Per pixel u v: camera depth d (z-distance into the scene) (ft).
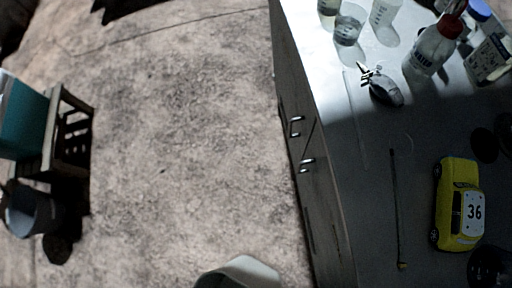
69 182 4.115
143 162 4.045
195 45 4.760
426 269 0.904
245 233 3.470
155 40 4.986
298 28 1.428
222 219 3.577
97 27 5.547
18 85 2.817
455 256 0.895
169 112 4.303
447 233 0.832
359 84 1.254
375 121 1.175
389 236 0.986
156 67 4.708
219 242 3.467
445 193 0.910
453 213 0.832
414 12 1.388
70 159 4.283
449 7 0.965
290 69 1.910
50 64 5.408
